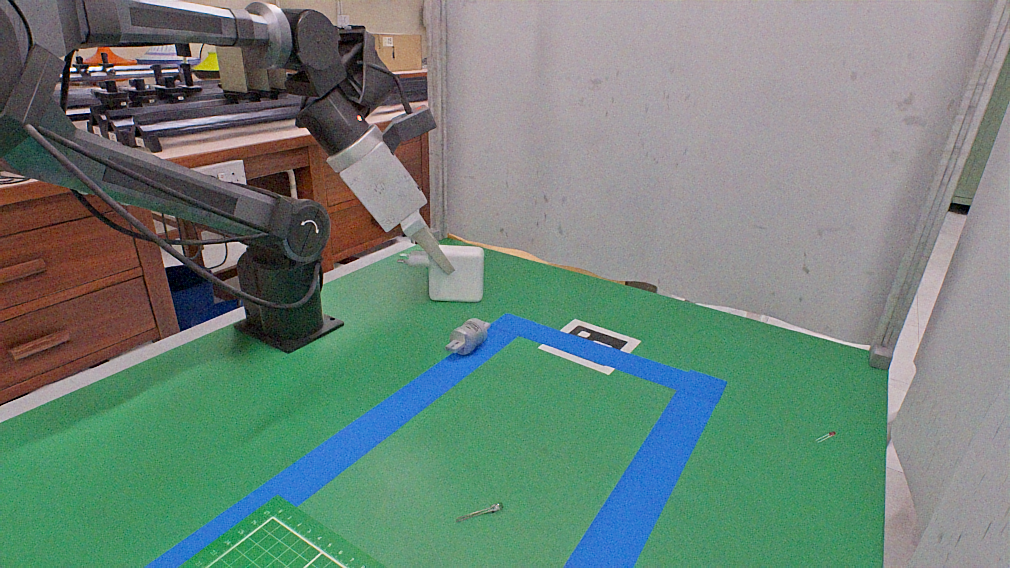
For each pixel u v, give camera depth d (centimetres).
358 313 66.6
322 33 53.3
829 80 57.5
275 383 53.4
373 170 59.8
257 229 49.4
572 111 73.4
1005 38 46.9
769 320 262.0
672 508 41.0
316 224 56.5
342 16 516.0
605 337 63.4
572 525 39.3
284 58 50.9
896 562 142.7
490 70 78.1
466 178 86.2
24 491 40.3
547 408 51.3
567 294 73.3
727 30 60.4
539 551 37.3
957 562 27.7
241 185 54.0
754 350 61.9
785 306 67.7
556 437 47.7
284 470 43.1
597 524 39.4
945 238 380.4
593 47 69.5
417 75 403.5
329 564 35.5
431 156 84.8
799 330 254.1
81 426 46.9
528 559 36.7
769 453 46.7
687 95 65.9
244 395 51.5
